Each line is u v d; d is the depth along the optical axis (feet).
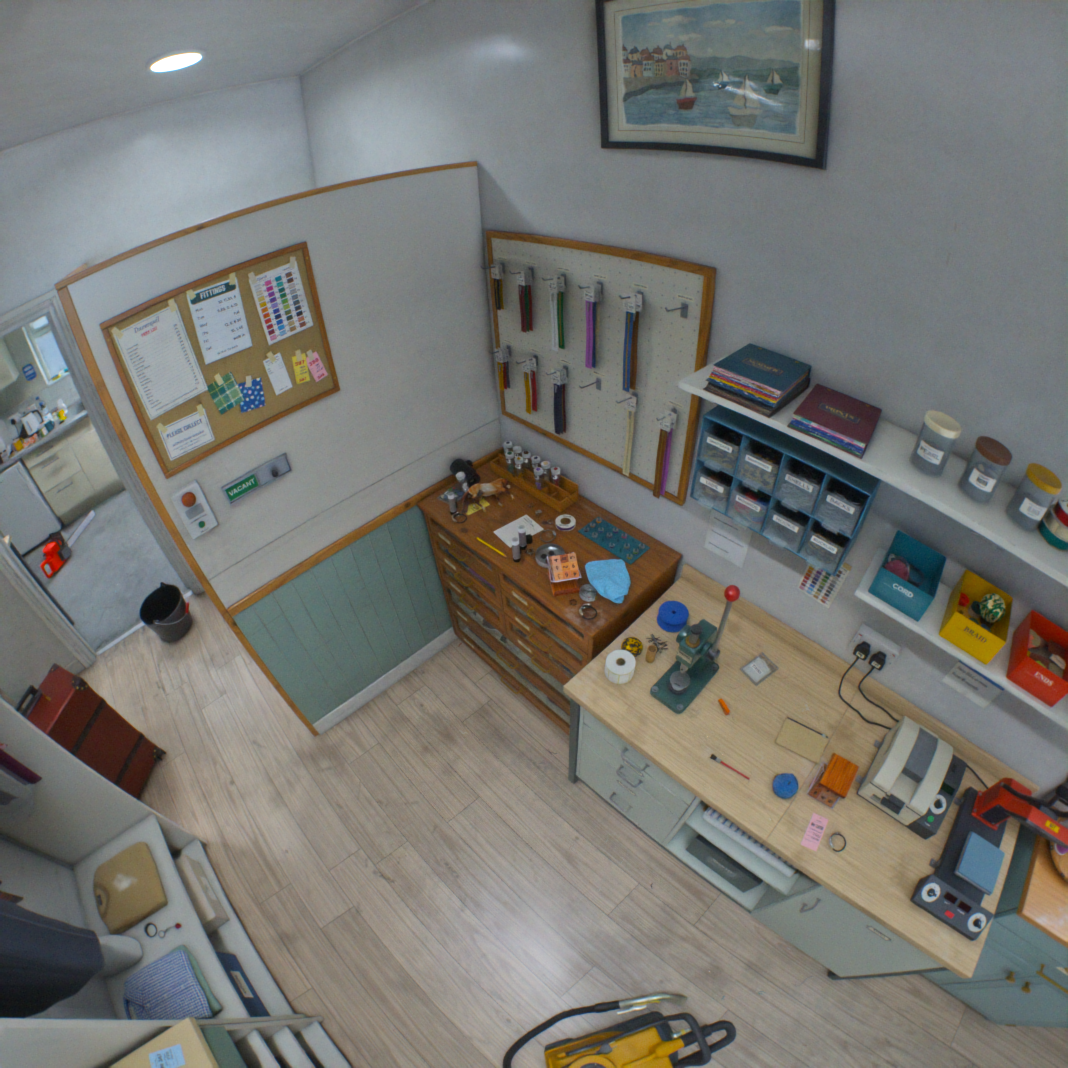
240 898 5.204
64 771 3.705
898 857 3.091
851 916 3.112
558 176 4.217
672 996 4.141
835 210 2.692
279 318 4.250
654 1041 3.277
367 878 5.642
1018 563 2.731
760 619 5.149
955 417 2.757
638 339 4.584
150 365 3.543
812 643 4.730
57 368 11.333
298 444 5.094
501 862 5.860
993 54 1.373
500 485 6.543
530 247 4.916
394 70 4.729
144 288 3.210
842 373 3.323
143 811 4.707
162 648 8.577
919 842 3.136
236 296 3.841
